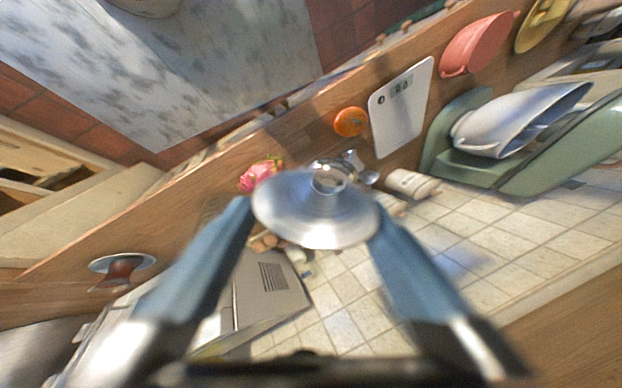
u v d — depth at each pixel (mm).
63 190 492
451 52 274
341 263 559
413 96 314
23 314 328
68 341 360
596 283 298
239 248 56
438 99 371
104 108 225
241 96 281
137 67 211
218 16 208
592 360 186
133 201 543
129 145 778
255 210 68
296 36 254
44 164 539
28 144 555
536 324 282
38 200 428
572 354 203
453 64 283
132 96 228
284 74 284
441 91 356
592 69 436
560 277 332
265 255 493
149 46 203
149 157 849
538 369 208
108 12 176
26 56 175
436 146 473
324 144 328
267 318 303
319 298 509
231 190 316
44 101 584
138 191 594
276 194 77
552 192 439
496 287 360
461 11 247
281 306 361
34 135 558
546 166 324
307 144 311
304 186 103
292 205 91
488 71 372
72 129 663
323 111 274
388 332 385
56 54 181
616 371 165
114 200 493
